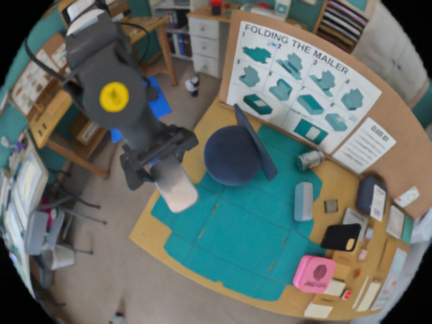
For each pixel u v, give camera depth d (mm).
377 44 711
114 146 1423
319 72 336
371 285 320
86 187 1272
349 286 343
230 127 405
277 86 435
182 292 991
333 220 439
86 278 952
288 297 358
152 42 1635
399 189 387
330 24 734
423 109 647
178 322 881
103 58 94
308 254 403
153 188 1284
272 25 303
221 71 1636
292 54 339
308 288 321
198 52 1435
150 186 1290
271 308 347
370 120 332
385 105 271
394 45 536
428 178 233
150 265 1062
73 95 128
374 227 414
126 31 889
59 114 616
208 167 412
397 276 285
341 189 475
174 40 1599
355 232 299
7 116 407
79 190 1258
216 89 1654
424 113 658
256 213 453
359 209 440
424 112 650
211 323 886
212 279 386
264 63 399
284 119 511
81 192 1252
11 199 454
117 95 114
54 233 690
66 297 796
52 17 347
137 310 896
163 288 996
